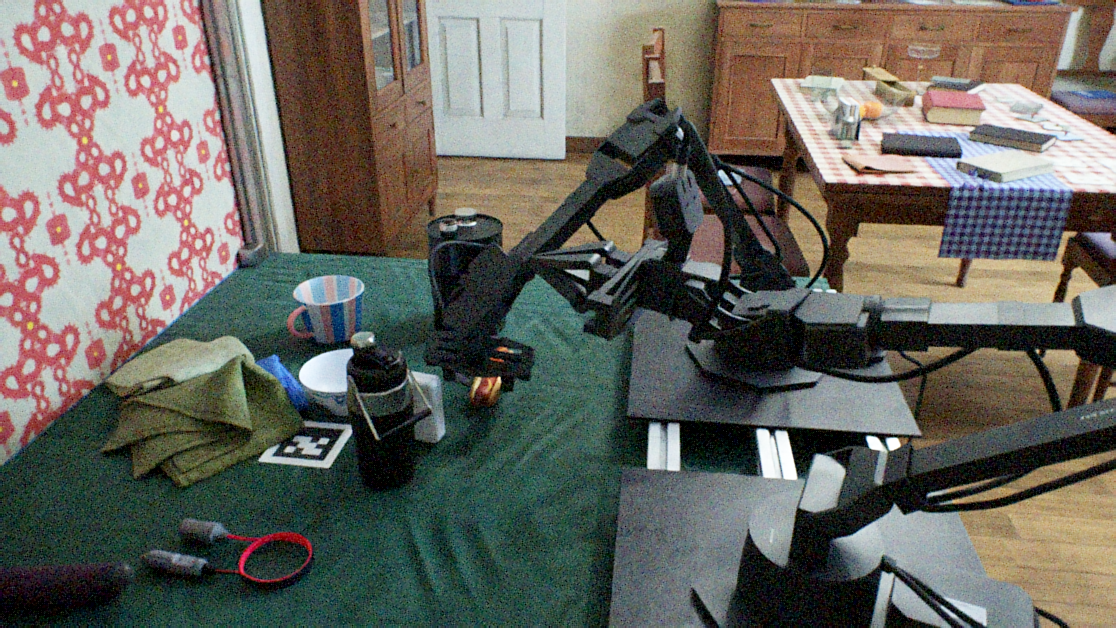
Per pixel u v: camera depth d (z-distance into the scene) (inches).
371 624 32.97
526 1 175.29
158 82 53.32
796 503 31.89
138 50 51.11
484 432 44.86
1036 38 156.87
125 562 36.04
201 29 57.93
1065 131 95.22
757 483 38.08
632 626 30.58
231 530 37.87
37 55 42.90
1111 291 23.90
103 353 49.39
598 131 193.78
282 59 115.33
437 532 37.77
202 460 41.58
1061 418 25.19
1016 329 23.50
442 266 52.29
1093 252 95.58
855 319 24.83
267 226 66.16
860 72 163.71
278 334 54.95
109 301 49.68
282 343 53.83
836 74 164.42
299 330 55.46
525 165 187.01
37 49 42.87
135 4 50.58
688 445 43.81
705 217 103.21
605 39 184.14
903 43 160.05
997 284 129.34
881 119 100.69
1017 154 82.90
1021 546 76.89
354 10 111.09
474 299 39.76
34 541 37.21
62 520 38.47
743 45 163.80
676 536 34.90
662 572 33.04
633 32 182.75
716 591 31.66
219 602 33.99
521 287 40.76
